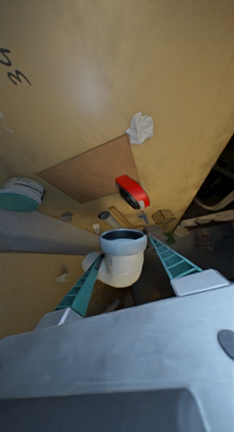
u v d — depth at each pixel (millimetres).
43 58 120
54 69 127
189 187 403
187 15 110
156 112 180
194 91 164
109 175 284
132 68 135
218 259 1031
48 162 229
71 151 216
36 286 256
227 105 186
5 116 156
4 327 185
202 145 250
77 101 154
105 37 114
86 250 589
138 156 250
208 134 228
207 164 308
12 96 141
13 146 192
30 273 255
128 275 124
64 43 114
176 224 867
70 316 70
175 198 465
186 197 472
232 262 989
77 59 123
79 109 162
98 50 120
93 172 267
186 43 125
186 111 185
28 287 240
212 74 150
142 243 119
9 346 52
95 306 412
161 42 122
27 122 166
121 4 101
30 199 231
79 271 410
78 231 593
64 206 388
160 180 340
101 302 455
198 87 160
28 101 147
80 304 81
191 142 239
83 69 130
